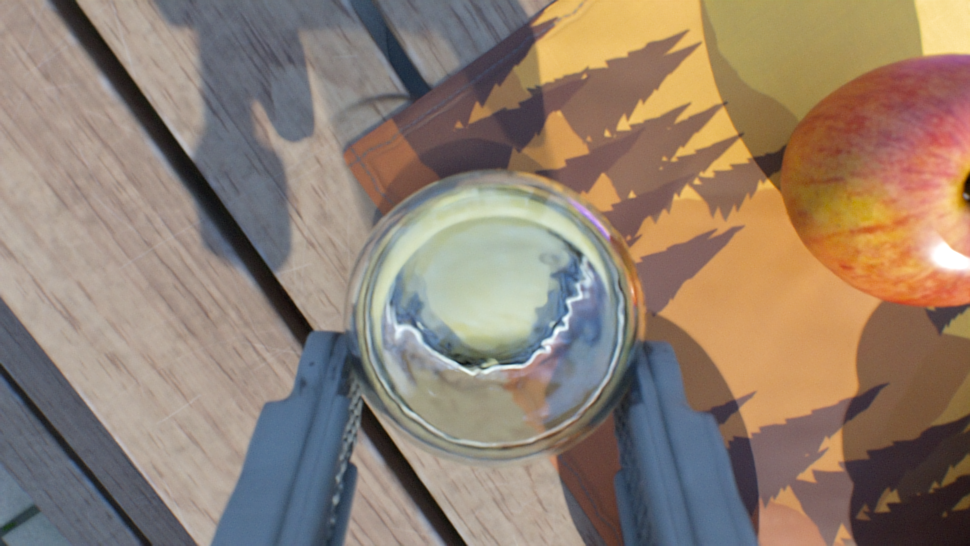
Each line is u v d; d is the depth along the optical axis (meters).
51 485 0.510
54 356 0.226
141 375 0.228
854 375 0.236
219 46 0.214
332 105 0.218
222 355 0.228
